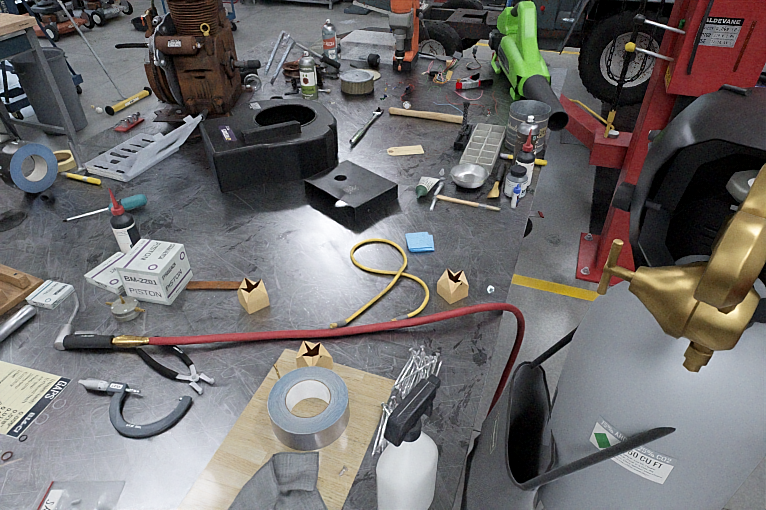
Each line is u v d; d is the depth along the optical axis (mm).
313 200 1506
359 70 2197
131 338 1050
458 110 2003
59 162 1705
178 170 1655
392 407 948
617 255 455
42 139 3894
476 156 1643
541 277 2595
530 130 1450
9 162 1457
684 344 519
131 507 811
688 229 732
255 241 1352
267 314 1140
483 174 1568
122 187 1576
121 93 4357
